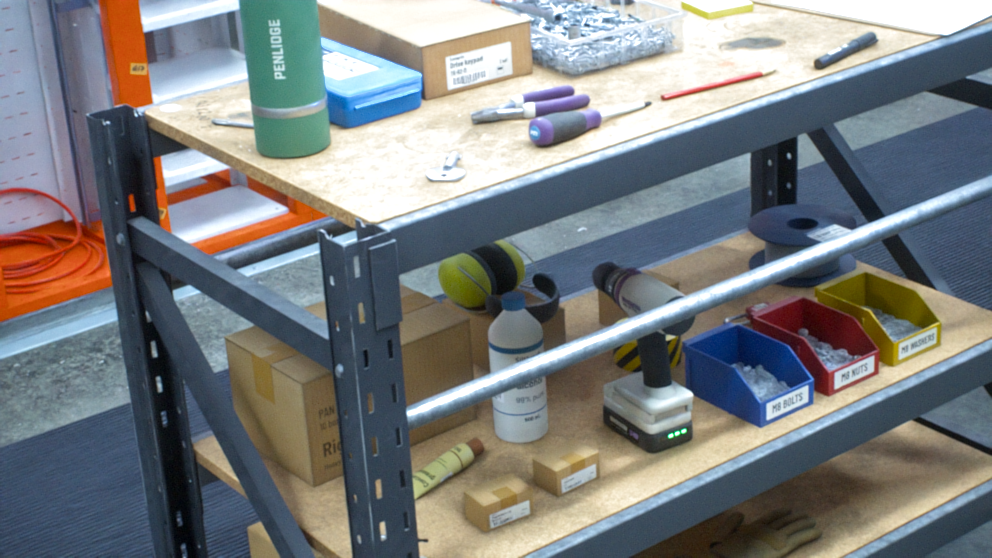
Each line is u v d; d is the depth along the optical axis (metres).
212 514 3.344
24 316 4.047
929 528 2.833
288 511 2.403
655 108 2.343
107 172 2.463
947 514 2.851
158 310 2.496
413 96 2.385
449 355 2.612
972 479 2.928
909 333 2.797
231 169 4.567
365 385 2.065
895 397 2.685
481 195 2.112
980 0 2.671
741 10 2.701
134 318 2.541
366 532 2.148
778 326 2.797
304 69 2.217
